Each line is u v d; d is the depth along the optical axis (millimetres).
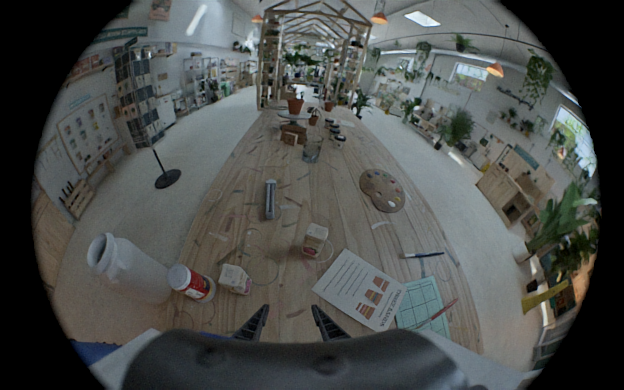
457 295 334
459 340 229
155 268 630
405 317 293
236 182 524
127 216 994
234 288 224
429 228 515
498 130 3055
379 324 280
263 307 118
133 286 413
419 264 406
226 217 421
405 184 688
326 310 300
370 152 854
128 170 1440
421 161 2865
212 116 3078
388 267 391
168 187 1376
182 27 1275
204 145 2057
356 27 2095
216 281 298
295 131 748
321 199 528
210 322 232
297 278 342
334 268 370
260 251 373
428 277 374
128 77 383
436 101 5943
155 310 605
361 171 690
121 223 918
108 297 436
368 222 492
